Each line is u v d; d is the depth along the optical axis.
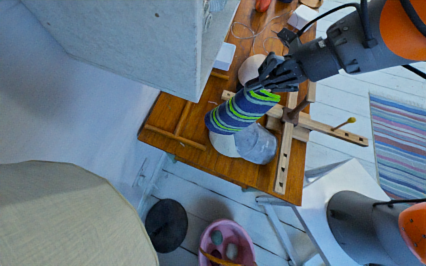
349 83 1.790
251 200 1.307
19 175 0.163
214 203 1.297
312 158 1.448
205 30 0.354
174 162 1.389
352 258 0.714
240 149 0.674
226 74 0.943
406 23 0.254
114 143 0.660
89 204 0.172
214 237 1.140
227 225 1.214
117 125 0.642
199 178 1.375
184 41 0.211
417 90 1.757
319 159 1.444
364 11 0.267
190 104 0.841
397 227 0.592
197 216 1.262
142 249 0.184
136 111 0.747
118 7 0.206
